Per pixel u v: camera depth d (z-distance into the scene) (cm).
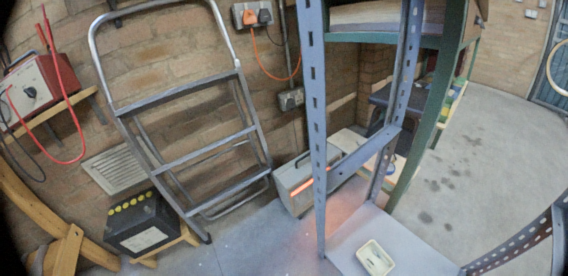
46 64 17.3
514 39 115.5
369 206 61.7
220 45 53.8
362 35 43.7
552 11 61.9
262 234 66.2
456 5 22.2
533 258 26.3
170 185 61.4
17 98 12.9
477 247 42.2
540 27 82.2
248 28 56.8
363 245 49.4
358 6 44.8
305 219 70.4
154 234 46.1
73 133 33.3
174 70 48.1
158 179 46.9
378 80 106.8
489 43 144.6
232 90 59.4
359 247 49.1
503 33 124.5
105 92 33.4
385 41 39.0
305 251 58.4
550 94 94.3
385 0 37.5
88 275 40.1
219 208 79.3
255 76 66.6
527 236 17.0
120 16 32.2
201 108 58.5
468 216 54.0
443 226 54.5
